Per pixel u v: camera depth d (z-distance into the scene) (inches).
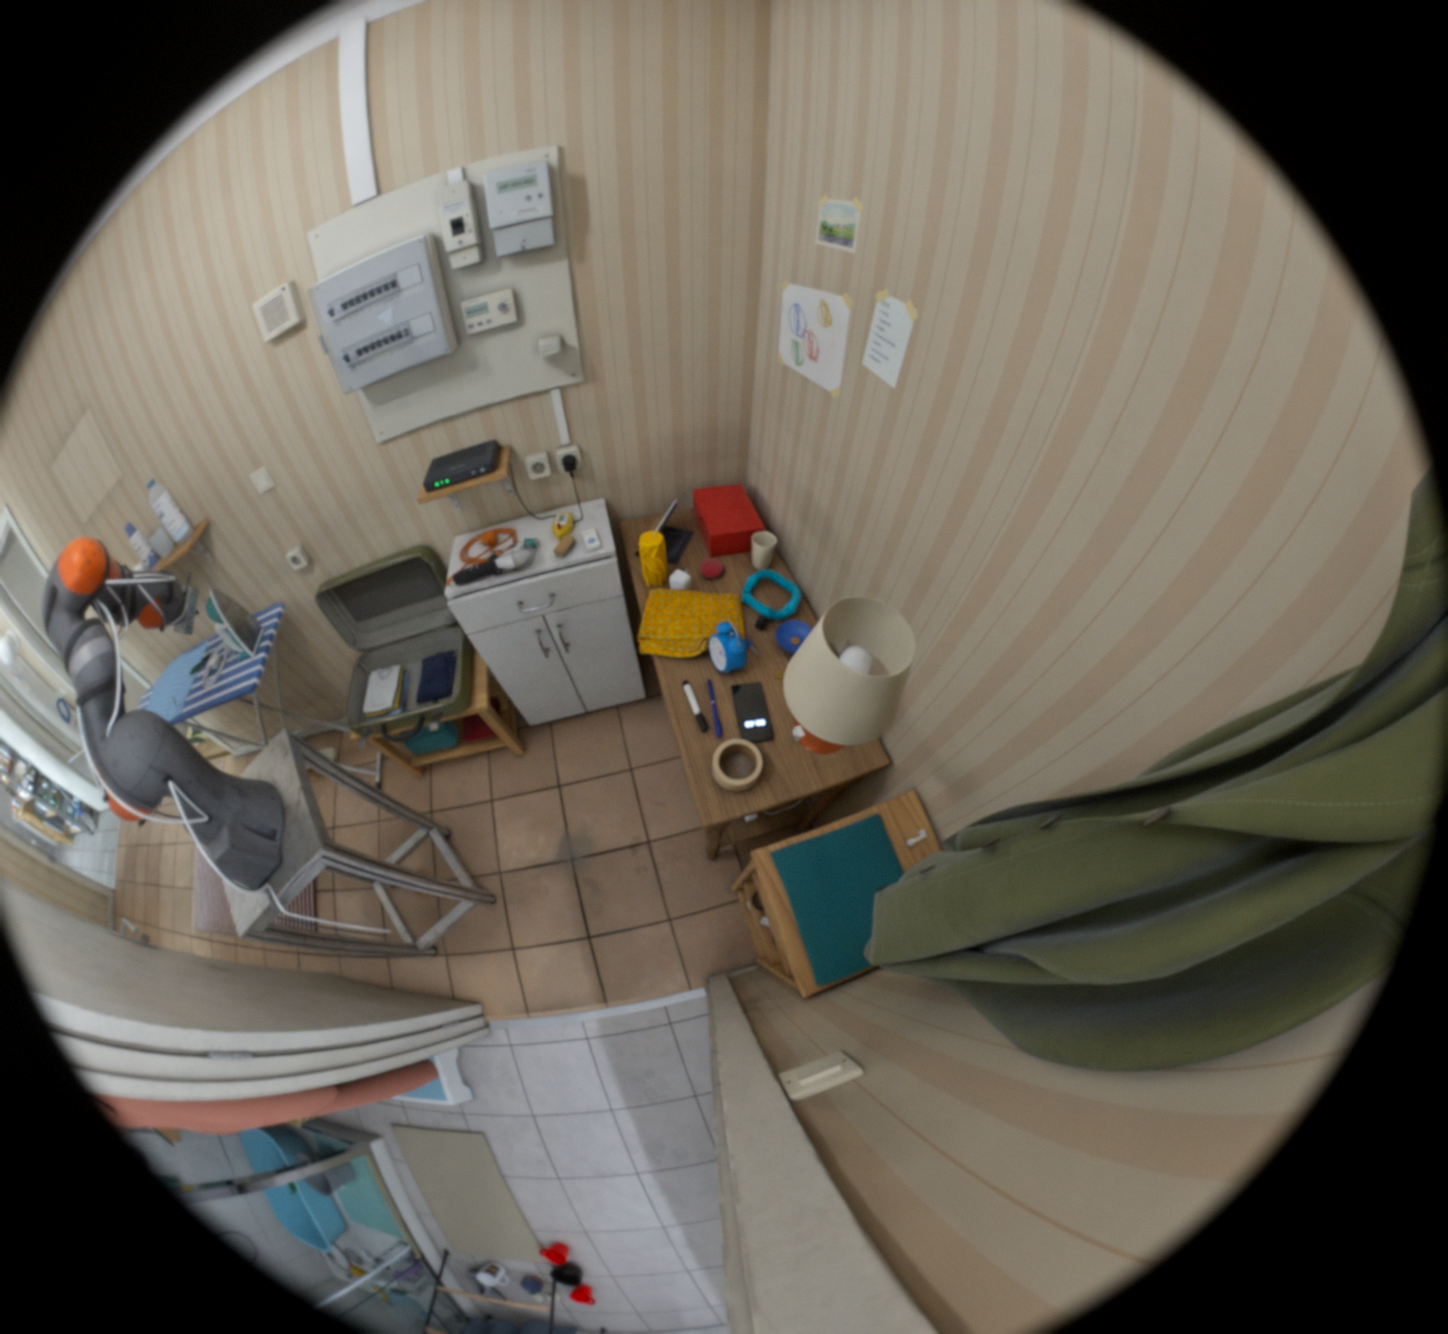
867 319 22.64
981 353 15.69
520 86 10.56
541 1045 41.14
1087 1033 4.87
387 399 30.66
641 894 54.93
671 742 68.39
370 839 55.89
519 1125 32.76
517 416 38.73
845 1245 2.28
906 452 24.58
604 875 56.29
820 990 23.74
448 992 43.82
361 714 49.26
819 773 34.77
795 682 29.40
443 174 15.44
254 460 27.12
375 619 51.37
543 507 49.12
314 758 31.93
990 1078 6.47
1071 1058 4.66
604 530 46.68
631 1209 25.32
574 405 39.99
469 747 62.39
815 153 16.93
